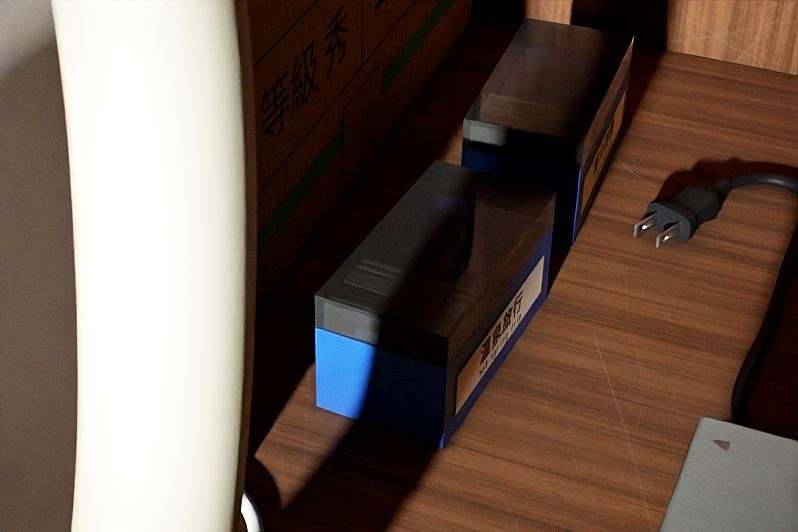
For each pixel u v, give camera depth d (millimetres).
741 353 634
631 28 864
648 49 862
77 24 283
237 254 307
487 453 581
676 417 600
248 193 306
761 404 607
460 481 568
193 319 305
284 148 628
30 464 411
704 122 794
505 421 596
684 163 760
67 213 397
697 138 780
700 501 395
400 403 579
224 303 308
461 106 804
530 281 630
